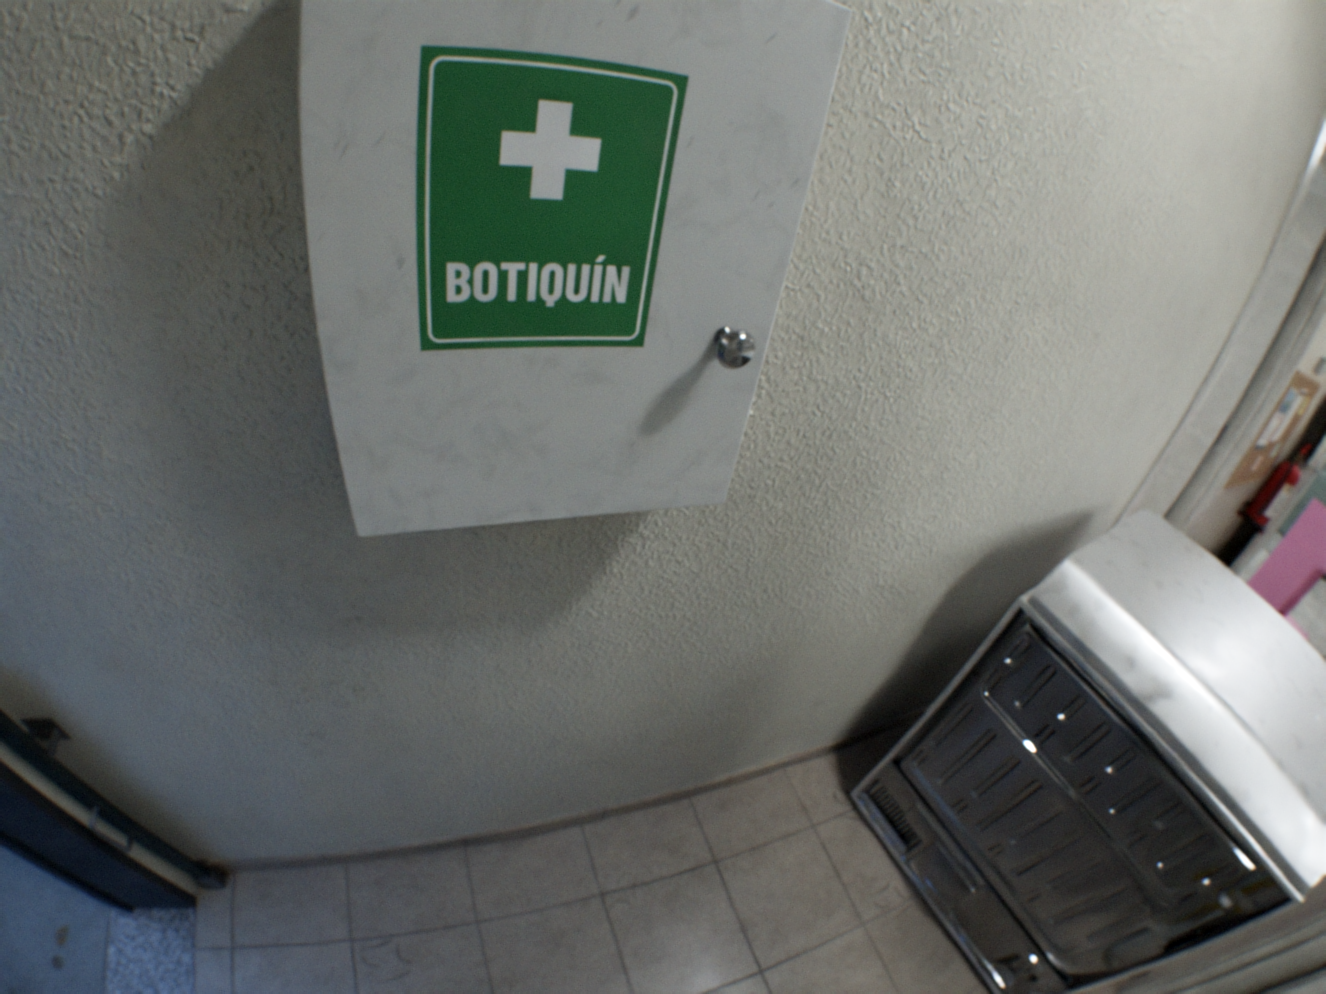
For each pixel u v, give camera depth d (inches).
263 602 22.35
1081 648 32.00
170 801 29.25
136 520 17.43
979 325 26.70
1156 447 45.69
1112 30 17.15
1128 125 20.95
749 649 39.09
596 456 19.14
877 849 52.55
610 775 45.72
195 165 11.69
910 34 16.00
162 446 16.32
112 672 21.10
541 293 14.86
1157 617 30.94
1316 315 47.34
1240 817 21.71
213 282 14.02
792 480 29.26
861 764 61.05
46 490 14.85
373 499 17.03
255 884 37.91
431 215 12.46
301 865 40.25
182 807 30.12
